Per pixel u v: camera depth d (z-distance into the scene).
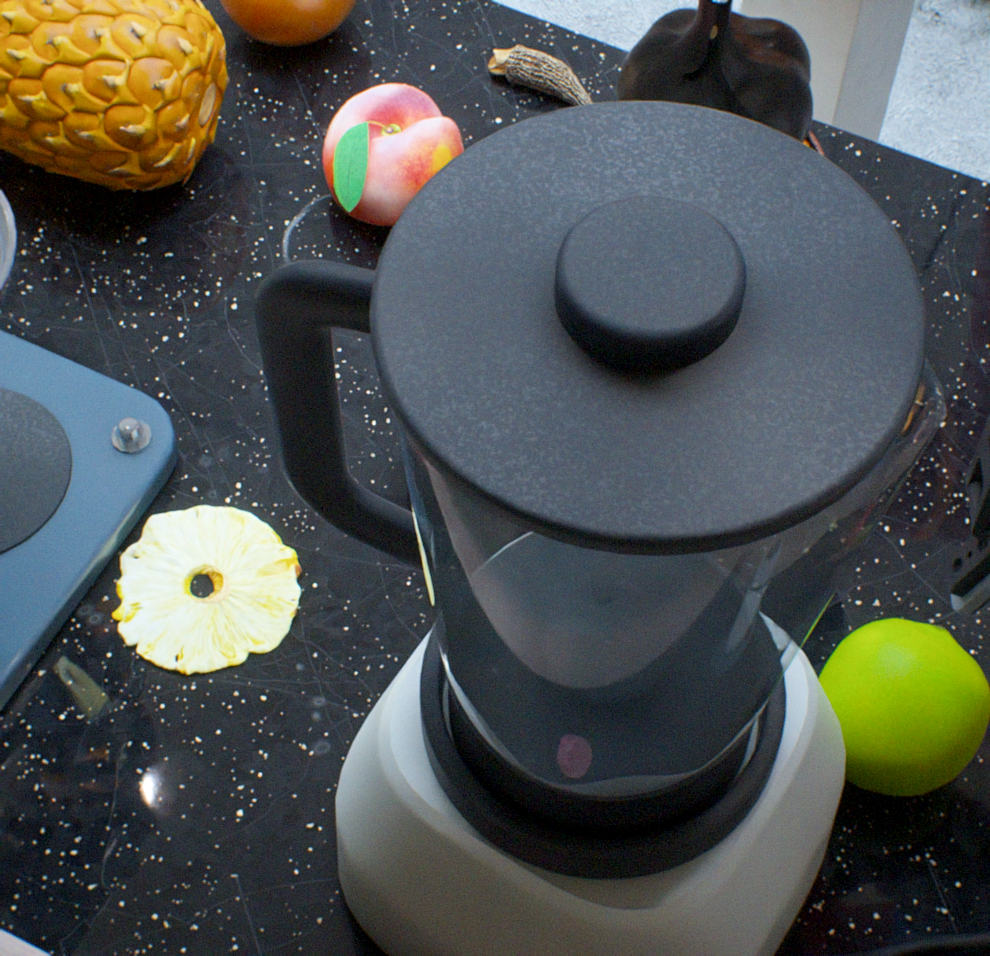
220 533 0.899
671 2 2.332
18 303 0.970
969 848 0.825
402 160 0.966
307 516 0.907
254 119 1.035
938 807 0.834
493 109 1.040
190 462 0.922
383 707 0.723
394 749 0.706
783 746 0.709
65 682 0.861
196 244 0.990
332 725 0.851
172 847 0.822
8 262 0.758
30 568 0.871
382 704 0.731
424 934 0.736
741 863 0.693
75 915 0.806
